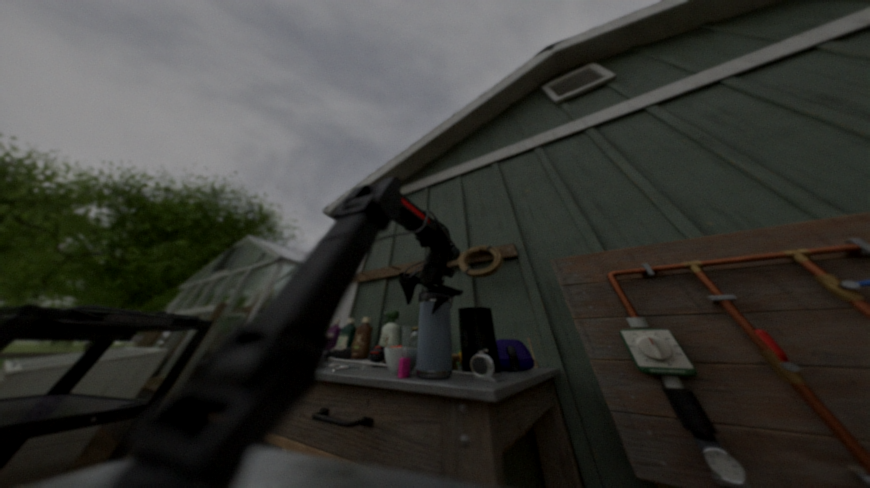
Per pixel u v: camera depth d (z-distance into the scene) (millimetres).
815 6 1159
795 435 454
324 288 220
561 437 658
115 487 108
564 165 1355
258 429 134
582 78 1800
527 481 684
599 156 1267
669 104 1243
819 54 1007
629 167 1118
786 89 988
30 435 673
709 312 612
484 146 1916
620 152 1215
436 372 480
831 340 497
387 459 419
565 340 845
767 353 503
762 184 831
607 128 1361
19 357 3615
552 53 1844
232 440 123
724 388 528
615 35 1666
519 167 1542
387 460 419
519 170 1524
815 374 482
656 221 931
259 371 151
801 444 445
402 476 207
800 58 1038
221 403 143
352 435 477
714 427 483
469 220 1475
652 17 1516
